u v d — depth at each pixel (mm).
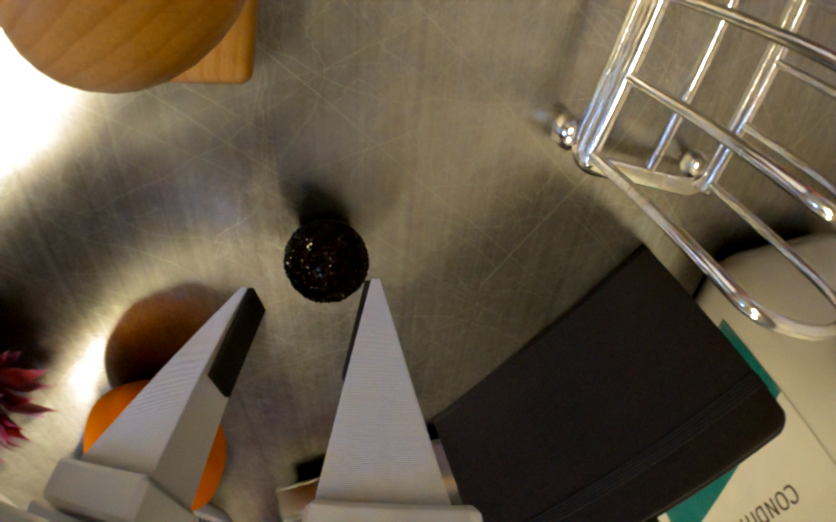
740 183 186
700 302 218
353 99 123
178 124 114
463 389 232
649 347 173
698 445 143
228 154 124
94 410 148
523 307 200
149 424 94
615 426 170
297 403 206
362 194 144
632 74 114
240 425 208
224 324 119
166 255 139
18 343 144
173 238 136
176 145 118
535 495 183
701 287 221
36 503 80
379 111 127
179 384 103
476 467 211
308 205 141
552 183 159
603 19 123
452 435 230
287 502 237
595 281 202
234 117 118
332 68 116
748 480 184
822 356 152
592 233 181
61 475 81
